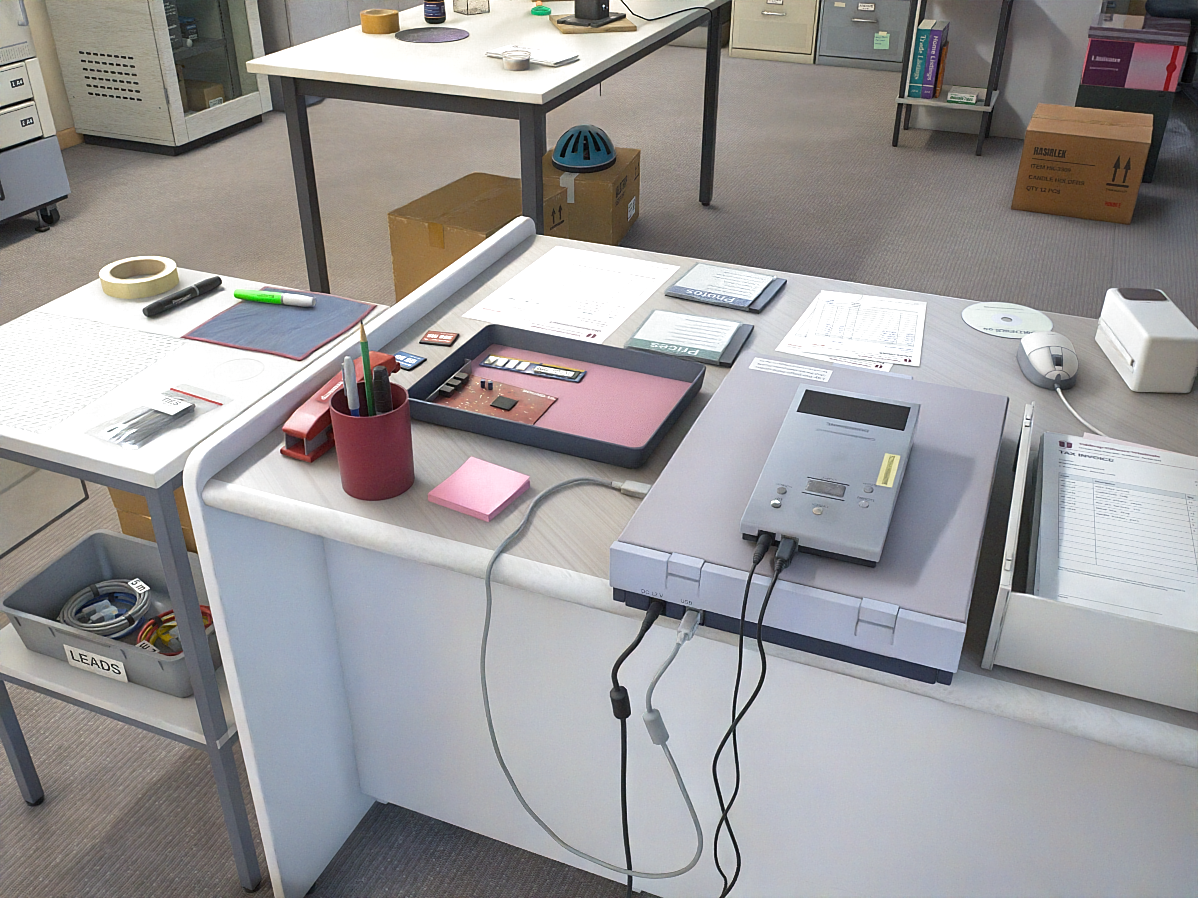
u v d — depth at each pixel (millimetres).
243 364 1431
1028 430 1121
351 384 1119
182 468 1251
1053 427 1299
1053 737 1150
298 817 1517
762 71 5918
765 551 955
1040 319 1551
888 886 1343
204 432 1285
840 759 1276
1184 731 890
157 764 1797
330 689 1528
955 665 906
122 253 3684
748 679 1271
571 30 3059
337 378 1283
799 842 1366
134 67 4434
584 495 1175
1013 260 3650
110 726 1868
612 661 1340
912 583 939
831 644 946
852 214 4023
